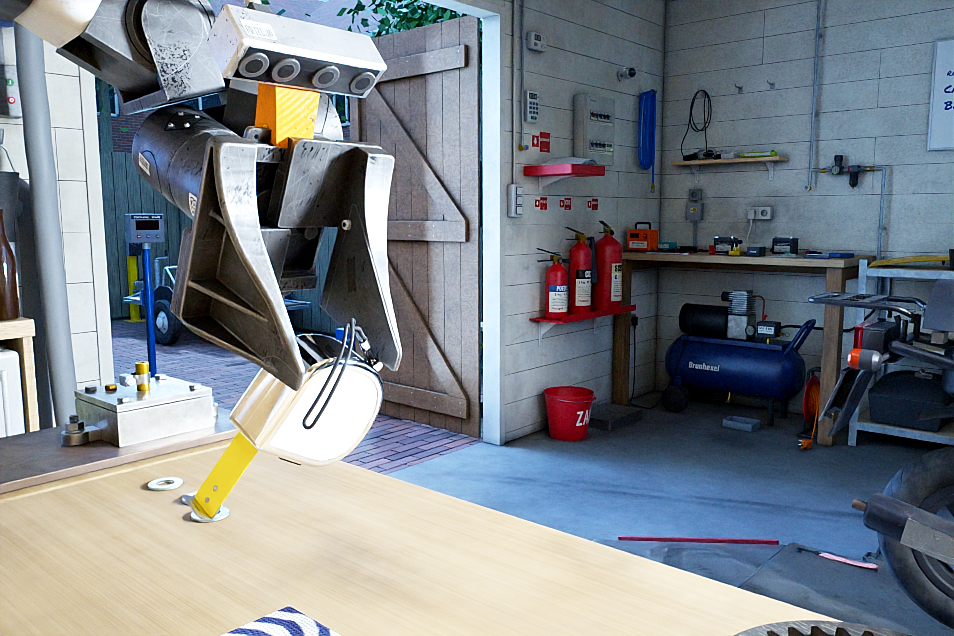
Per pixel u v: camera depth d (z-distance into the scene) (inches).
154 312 267.13
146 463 25.84
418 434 156.04
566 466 135.75
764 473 131.68
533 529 20.28
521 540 19.60
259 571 17.93
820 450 144.43
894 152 153.35
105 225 324.06
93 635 15.21
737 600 16.50
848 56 157.06
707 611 16.05
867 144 156.40
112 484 23.81
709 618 15.77
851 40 156.40
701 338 170.47
